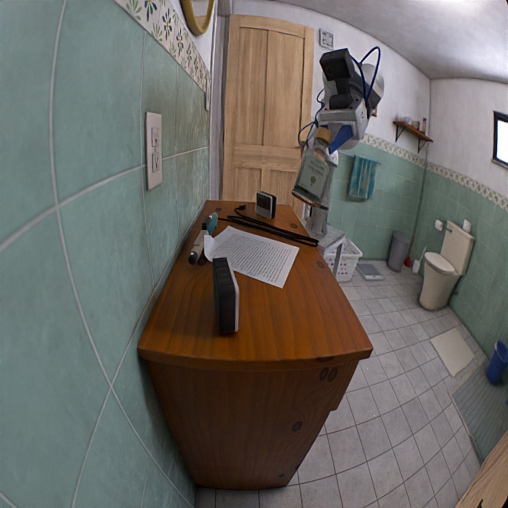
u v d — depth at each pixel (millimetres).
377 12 1083
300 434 439
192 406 372
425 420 732
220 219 802
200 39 595
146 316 345
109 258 226
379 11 1053
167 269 470
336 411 948
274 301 429
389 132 1932
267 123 1766
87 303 176
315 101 1853
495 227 865
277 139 1835
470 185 1230
